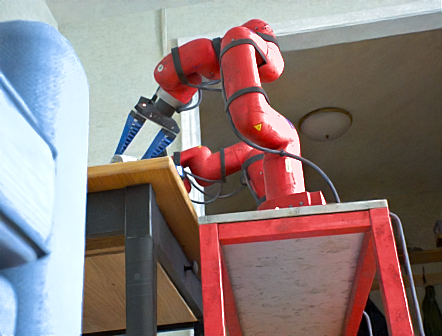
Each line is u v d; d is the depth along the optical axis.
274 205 1.360
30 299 0.533
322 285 1.571
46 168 0.531
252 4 3.225
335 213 1.222
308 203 1.339
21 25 0.658
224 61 1.487
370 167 4.842
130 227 1.248
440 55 3.755
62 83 0.646
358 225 1.206
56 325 0.547
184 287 1.559
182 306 1.653
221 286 1.178
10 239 0.476
